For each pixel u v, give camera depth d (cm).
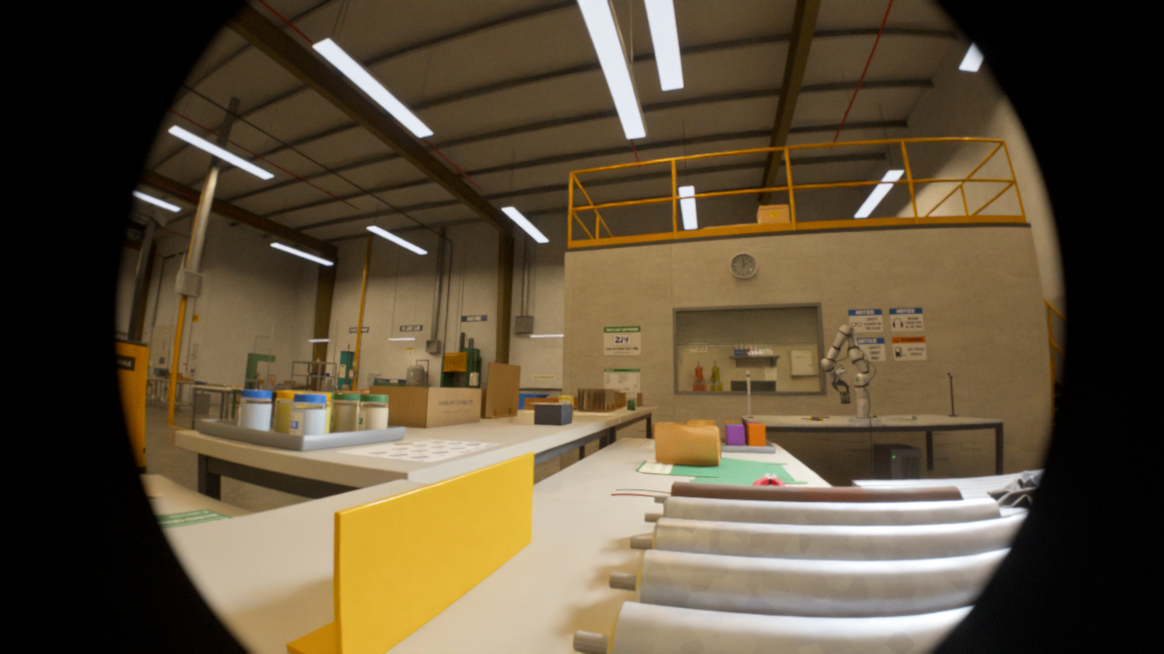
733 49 694.4
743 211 1300.5
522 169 1169.9
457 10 639.5
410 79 801.6
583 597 24.2
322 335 1681.5
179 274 714.2
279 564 25.0
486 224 1562.6
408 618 19.0
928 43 630.7
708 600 18.0
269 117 884.6
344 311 1697.2
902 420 313.0
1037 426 347.2
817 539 22.7
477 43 715.0
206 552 24.1
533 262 1480.4
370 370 1608.5
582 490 92.9
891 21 603.2
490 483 27.7
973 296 388.9
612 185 1256.3
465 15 650.8
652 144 1033.5
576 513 42.2
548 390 1380.7
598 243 520.5
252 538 28.7
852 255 431.5
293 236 1549.0
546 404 149.0
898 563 17.4
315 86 709.5
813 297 436.7
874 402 403.3
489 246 1543.0
